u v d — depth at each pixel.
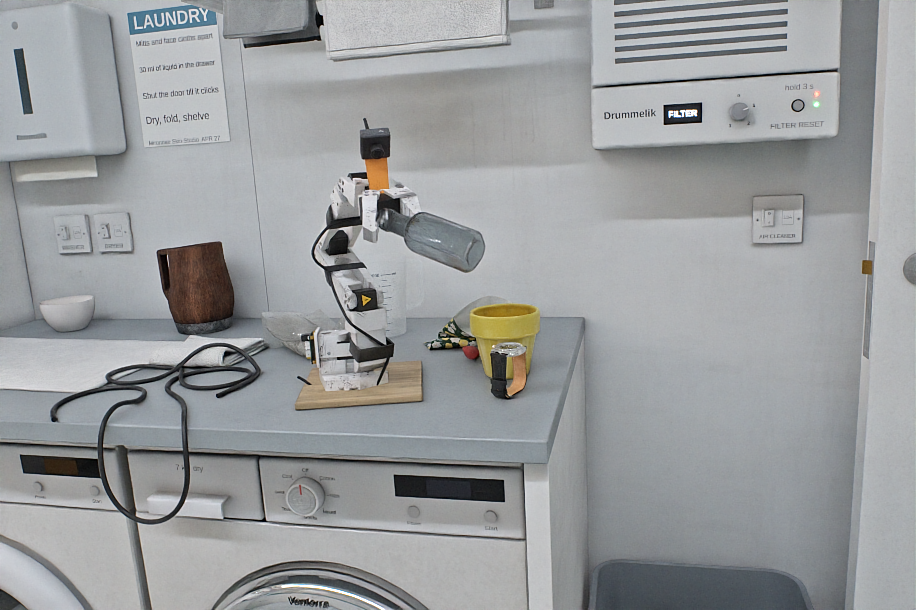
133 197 1.630
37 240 1.713
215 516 1.038
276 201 1.553
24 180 1.597
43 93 1.484
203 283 1.466
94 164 1.548
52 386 1.161
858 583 1.227
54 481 1.126
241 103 1.525
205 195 1.588
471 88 1.412
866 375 1.166
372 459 0.993
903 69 1.055
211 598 1.109
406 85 1.439
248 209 1.572
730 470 1.453
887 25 1.049
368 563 1.031
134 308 1.690
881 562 1.213
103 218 1.645
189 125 1.559
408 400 1.002
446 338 1.268
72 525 1.142
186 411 0.989
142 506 1.097
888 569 1.214
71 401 1.092
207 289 1.469
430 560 1.007
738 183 1.338
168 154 1.588
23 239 1.721
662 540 1.516
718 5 1.135
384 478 0.992
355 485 1.005
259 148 1.537
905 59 1.052
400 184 0.935
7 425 1.024
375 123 1.469
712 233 1.367
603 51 1.188
